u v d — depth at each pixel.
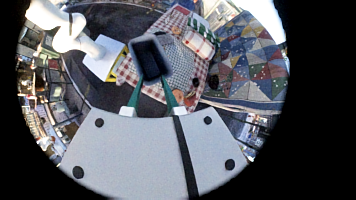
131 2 1.634
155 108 0.976
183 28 0.473
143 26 1.333
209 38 0.329
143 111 0.948
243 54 0.147
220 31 0.424
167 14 0.504
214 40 0.328
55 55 0.695
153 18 1.431
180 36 0.445
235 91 0.158
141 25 1.337
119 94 0.978
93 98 0.890
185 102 0.316
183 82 0.365
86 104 0.828
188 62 0.396
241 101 0.104
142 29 1.308
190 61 0.399
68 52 1.013
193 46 0.374
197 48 0.368
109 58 0.464
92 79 0.973
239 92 0.133
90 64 0.436
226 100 0.193
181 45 0.423
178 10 0.542
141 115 0.927
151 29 0.433
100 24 1.295
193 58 0.407
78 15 0.130
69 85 0.834
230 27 0.272
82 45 0.238
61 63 0.898
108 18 1.362
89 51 0.314
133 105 0.058
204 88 0.426
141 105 0.971
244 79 0.130
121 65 0.358
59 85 0.498
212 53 0.339
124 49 0.533
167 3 1.535
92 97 0.891
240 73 0.165
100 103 0.890
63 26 0.091
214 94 0.302
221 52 0.382
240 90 0.131
